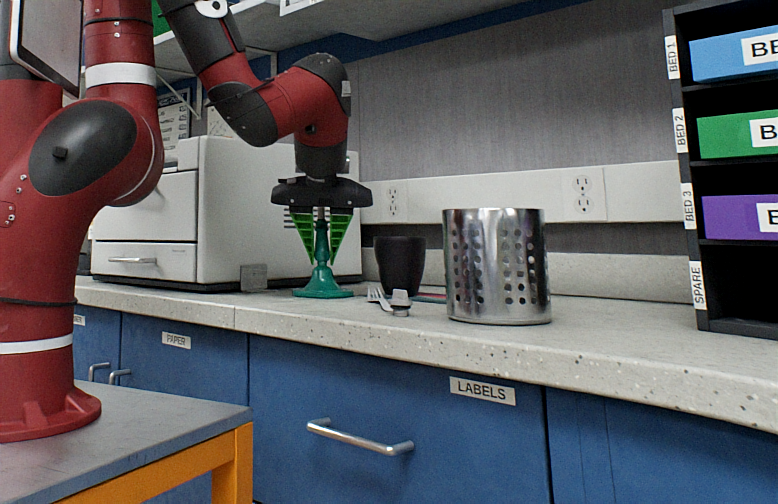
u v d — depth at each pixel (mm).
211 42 903
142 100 1025
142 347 1214
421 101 1458
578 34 1216
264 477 941
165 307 1126
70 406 787
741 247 843
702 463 561
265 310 941
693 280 760
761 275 871
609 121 1158
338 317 854
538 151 1248
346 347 821
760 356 610
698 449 563
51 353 780
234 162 1243
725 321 739
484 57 1355
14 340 757
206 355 1070
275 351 952
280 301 1053
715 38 749
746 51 726
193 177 1216
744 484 542
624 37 1155
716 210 731
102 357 1318
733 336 718
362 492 811
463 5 1319
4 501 554
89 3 1059
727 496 549
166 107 2237
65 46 930
